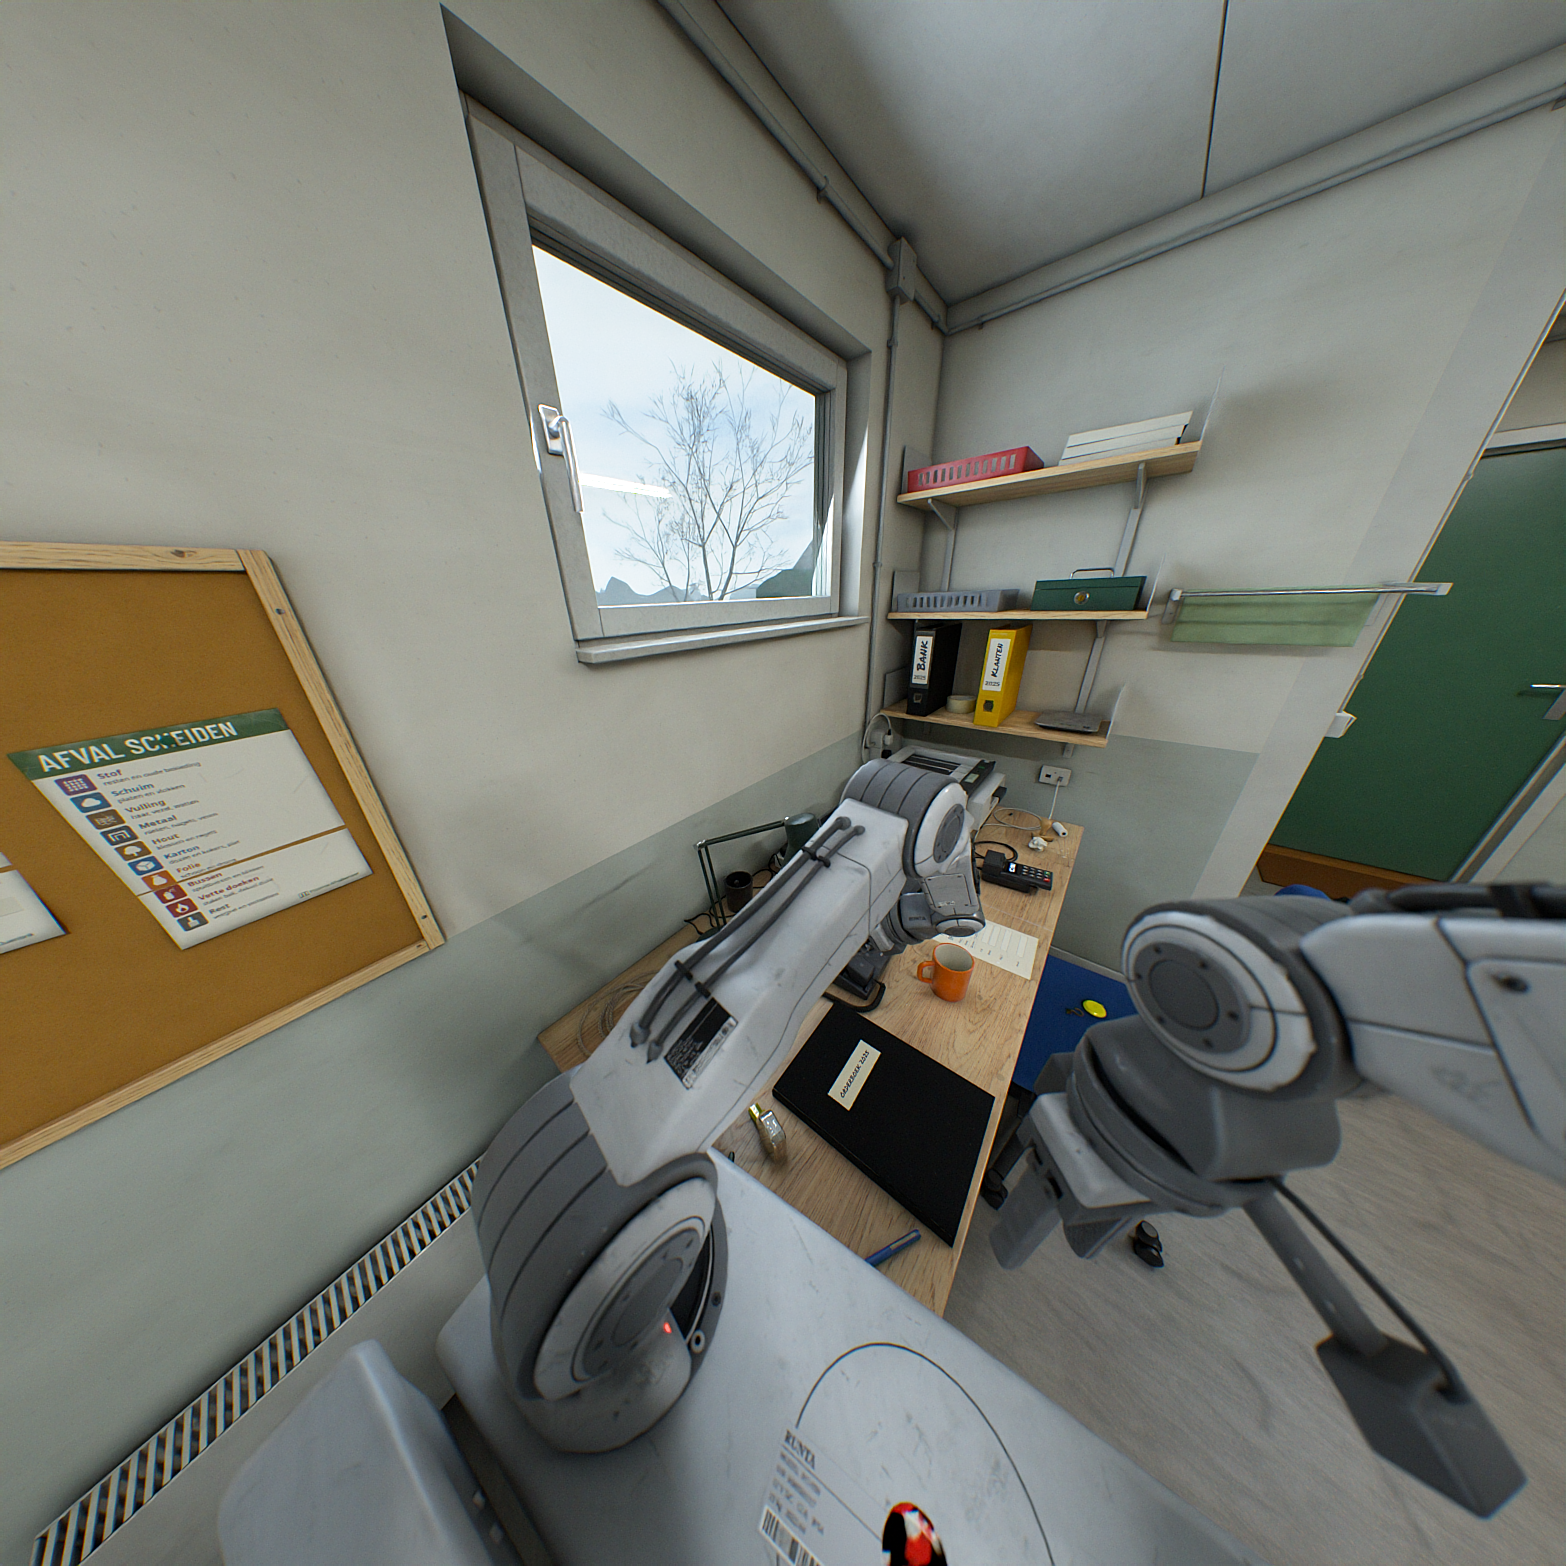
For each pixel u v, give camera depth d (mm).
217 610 428
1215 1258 1030
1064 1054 241
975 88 776
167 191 365
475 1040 757
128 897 429
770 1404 231
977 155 896
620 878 918
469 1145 797
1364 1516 742
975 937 1043
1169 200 1021
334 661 509
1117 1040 189
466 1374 244
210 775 449
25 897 385
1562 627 1797
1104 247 1138
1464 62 765
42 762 376
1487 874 2061
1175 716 1359
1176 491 1200
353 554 500
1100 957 1752
